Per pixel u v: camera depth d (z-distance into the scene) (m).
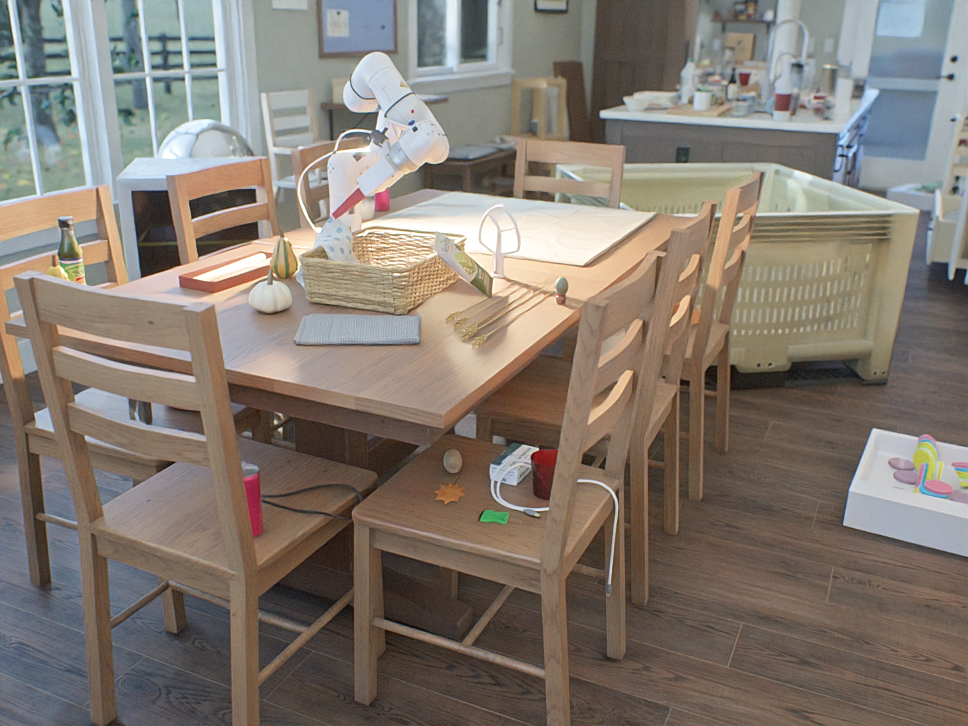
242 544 1.581
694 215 3.346
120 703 1.943
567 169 4.370
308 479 1.932
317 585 2.291
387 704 1.956
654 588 2.375
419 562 2.466
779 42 8.851
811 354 3.635
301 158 3.041
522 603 2.303
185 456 1.548
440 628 2.163
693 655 2.127
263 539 1.709
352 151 2.351
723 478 2.955
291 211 5.121
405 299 1.989
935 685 2.047
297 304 2.060
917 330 4.432
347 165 2.324
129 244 3.071
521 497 1.878
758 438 3.245
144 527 1.740
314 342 1.802
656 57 8.553
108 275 2.403
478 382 1.642
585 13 8.770
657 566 2.471
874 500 2.627
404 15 5.862
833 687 2.034
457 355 1.771
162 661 2.071
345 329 1.873
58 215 2.240
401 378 1.653
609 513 1.972
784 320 3.564
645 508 2.226
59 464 2.955
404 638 2.164
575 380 1.514
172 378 1.485
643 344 1.841
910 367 3.950
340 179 2.329
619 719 1.928
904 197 7.458
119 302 1.452
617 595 2.054
